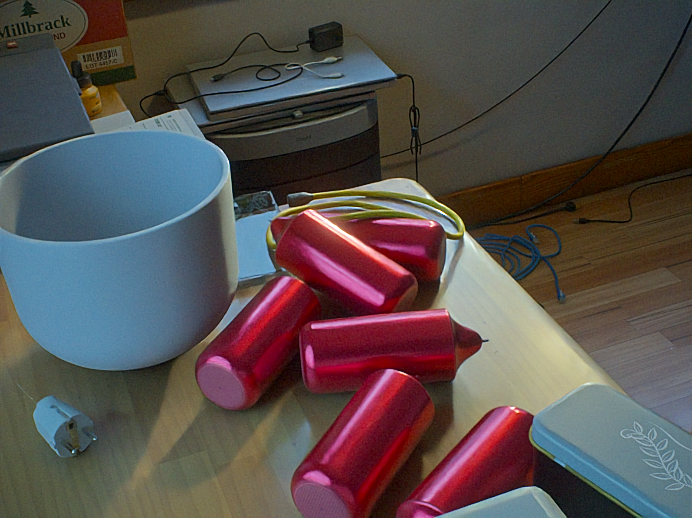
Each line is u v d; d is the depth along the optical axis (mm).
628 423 635
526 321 930
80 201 959
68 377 909
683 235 2435
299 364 901
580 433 631
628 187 2647
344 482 699
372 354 827
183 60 2095
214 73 2039
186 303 837
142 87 2091
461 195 2484
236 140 1908
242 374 821
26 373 918
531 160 2529
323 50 2100
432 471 706
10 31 1678
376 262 910
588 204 2589
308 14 2144
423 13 2237
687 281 2275
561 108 2488
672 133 2650
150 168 958
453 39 2293
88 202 964
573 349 891
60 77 1421
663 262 2345
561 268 2354
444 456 791
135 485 789
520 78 2405
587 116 2527
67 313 816
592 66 2462
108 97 1733
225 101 1917
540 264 2374
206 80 2011
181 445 823
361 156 2017
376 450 726
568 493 638
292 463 797
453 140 2420
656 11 2452
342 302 918
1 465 819
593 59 2453
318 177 1991
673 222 2487
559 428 636
